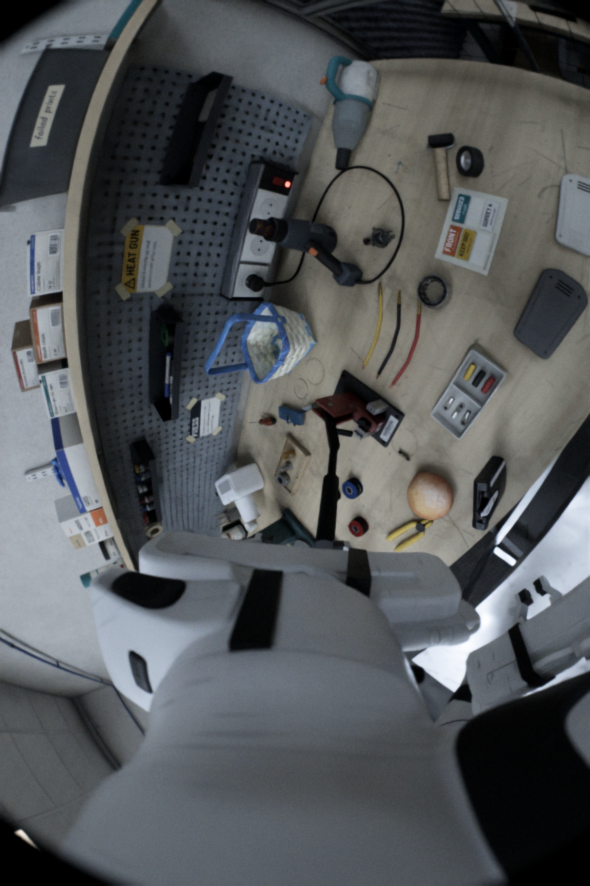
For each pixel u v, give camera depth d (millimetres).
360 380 674
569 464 1017
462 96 279
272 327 769
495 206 354
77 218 229
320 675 54
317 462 850
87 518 627
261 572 104
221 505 1309
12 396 468
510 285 391
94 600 88
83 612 1096
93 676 1667
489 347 451
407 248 502
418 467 618
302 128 483
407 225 484
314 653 61
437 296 493
